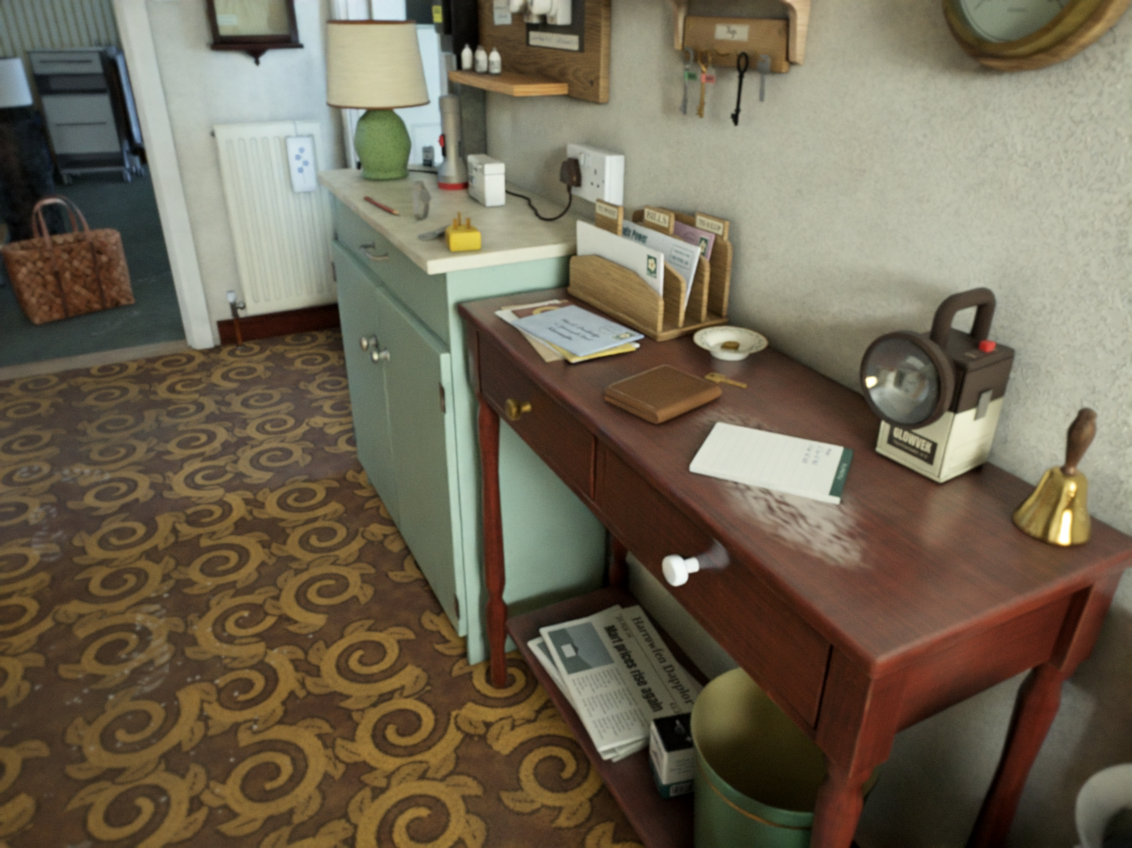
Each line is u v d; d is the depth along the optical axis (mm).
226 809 1407
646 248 1154
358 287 1852
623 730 1309
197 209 3029
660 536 893
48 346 3231
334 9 2881
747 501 802
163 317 3527
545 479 1601
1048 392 808
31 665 1704
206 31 2816
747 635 780
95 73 5962
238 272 3184
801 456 864
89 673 1685
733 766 1179
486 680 1676
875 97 921
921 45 856
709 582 822
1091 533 748
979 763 981
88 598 1893
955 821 1035
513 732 1558
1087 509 744
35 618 1832
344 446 2536
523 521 1619
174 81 2834
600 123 1461
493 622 1565
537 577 1697
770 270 1136
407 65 1744
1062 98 739
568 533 1686
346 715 1592
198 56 2836
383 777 1467
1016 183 794
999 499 808
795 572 703
